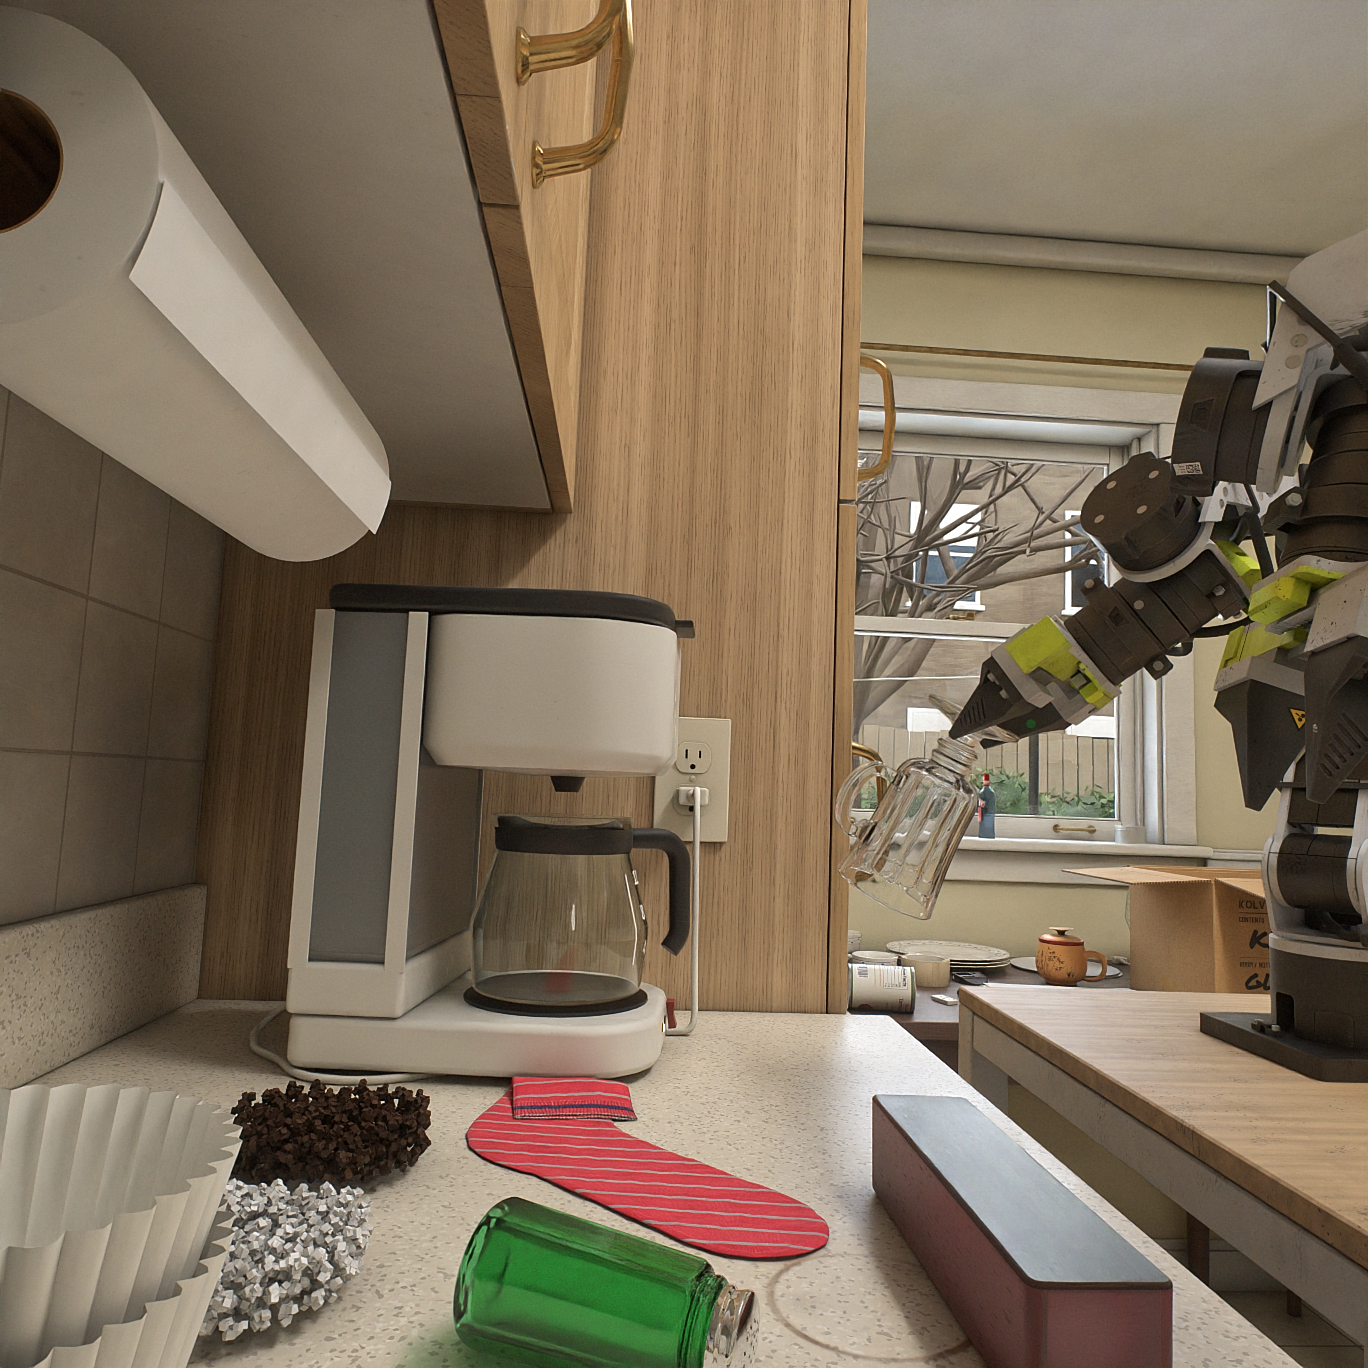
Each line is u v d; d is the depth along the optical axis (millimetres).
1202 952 1751
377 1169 479
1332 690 402
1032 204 2398
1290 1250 476
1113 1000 913
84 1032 687
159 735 806
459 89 371
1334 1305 445
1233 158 2201
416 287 519
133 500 747
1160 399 2540
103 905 722
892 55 1934
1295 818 755
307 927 669
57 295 271
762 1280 409
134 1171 282
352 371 630
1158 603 639
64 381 304
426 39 345
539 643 685
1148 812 2487
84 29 347
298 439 413
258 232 472
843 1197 497
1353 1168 502
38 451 625
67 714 671
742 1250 430
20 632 615
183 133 401
